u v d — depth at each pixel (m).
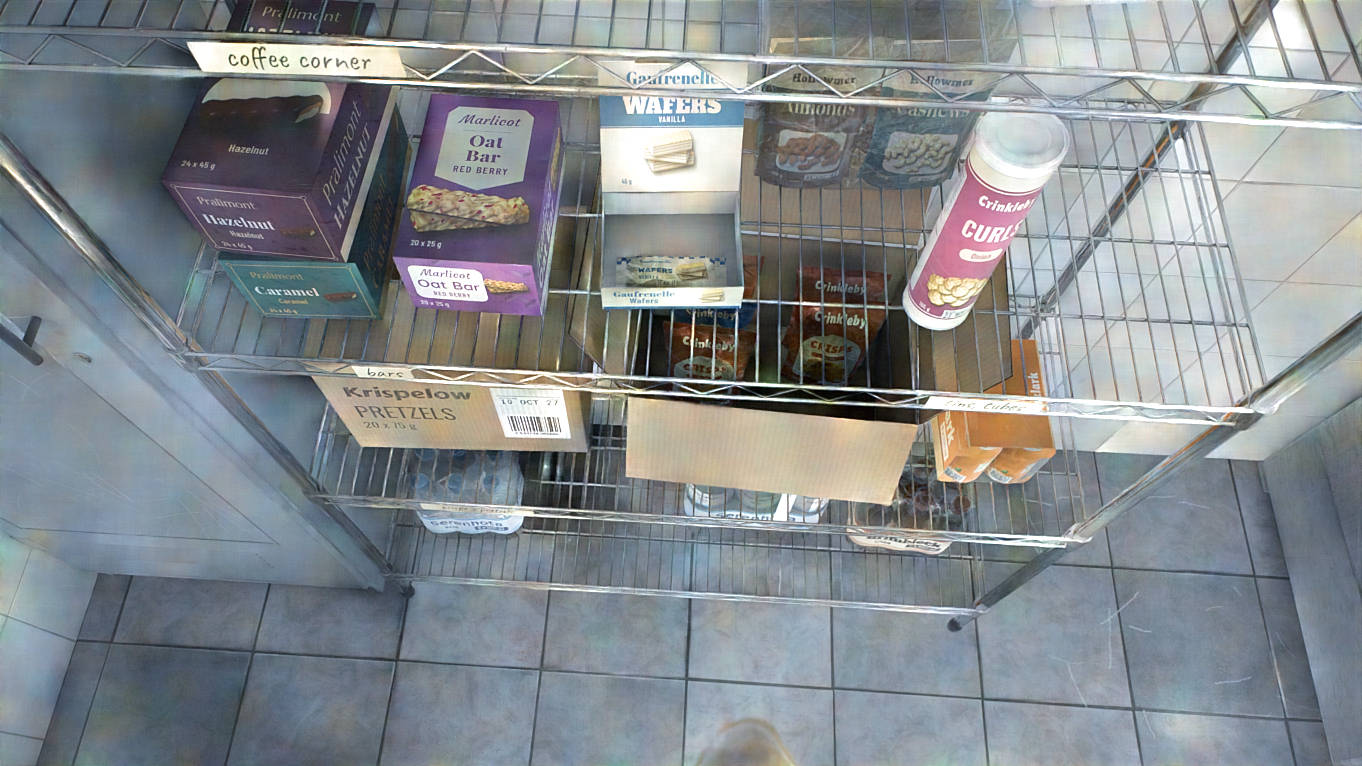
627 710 1.685
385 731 1.674
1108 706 1.684
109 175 0.862
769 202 1.154
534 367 1.069
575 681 1.707
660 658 1.724
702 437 1.113
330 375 0.927
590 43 1.018
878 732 1.666
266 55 0.545
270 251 0.825
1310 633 1.597
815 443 1.098
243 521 1.360
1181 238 1.257
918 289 0.878
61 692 1.706
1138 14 0.937
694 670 1.715
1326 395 1.621
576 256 1.134
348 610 1.767
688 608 1.766
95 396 0.981
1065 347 0.899
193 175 0.749
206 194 0.758
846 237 1.170
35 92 0.756
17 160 0.660
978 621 1.750
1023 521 1.834
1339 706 1.517
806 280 1.194
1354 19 0.920
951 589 1.777
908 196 1.132
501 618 1.758
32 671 1.625
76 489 1.274
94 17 0.825
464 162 0.891
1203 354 1.528
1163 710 1.681
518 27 1.004
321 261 0.830
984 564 1.797
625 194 0.937
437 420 1.206
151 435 1.076
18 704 1.594
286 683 1.710
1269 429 1.754
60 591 1.688
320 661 1.726
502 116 0.916
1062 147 0.702
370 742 1.665
